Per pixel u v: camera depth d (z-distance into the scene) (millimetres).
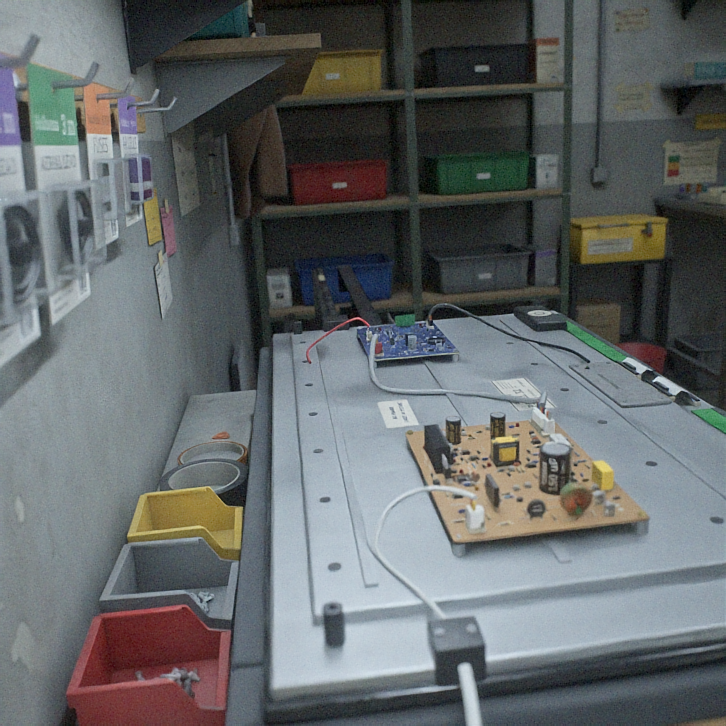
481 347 891
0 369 446
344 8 2945
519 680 374
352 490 544
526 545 461
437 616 411
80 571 563
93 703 461
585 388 729
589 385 731
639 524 463
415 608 413
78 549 564
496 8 3005
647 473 545
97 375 663
